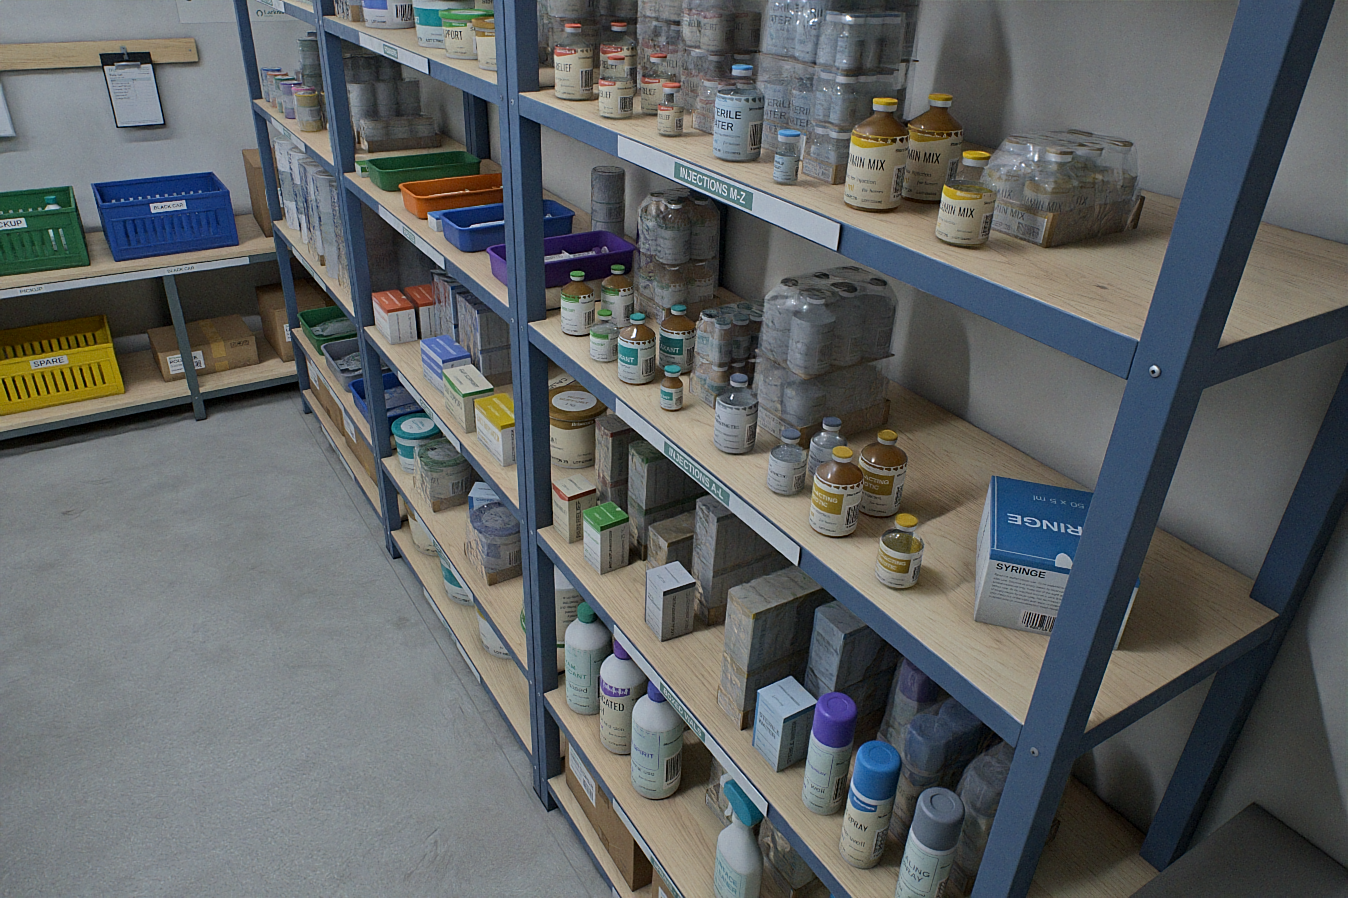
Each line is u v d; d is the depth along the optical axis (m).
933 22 1.171
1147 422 0.631
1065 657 0.738
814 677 1.265
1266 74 0.519
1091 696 0.757
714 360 1.251
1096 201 0.807
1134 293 0.703
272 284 3.841
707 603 1.491
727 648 1.295
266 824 2.023
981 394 1.248
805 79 1.105
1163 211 0.912
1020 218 0.805
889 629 0.918
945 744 1.087
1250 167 0.539
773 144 1.064
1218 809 1.091
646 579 1.459
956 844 1.023
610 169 1.810
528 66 1.333
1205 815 1.107
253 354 3.667
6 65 3.134
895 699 1.232
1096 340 0.650
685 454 1.173
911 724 1.108
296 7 2.294
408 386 2.220
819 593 1.269
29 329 3.446
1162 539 1.045
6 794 2.061
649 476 1.565
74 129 3.329
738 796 1.405
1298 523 0.900
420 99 2.615
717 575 1.460
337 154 2.285
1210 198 0.561
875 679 1.274
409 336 2.409
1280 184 0.878
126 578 2.725
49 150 3.316
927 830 1.006
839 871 1.122
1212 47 0.900
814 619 1.233
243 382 3.578
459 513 2.458
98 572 2.744
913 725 1.105
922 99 1.215
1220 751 1.030
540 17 1.630
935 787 1.030
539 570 1.758
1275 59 0.513
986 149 1.128
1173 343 0.602
